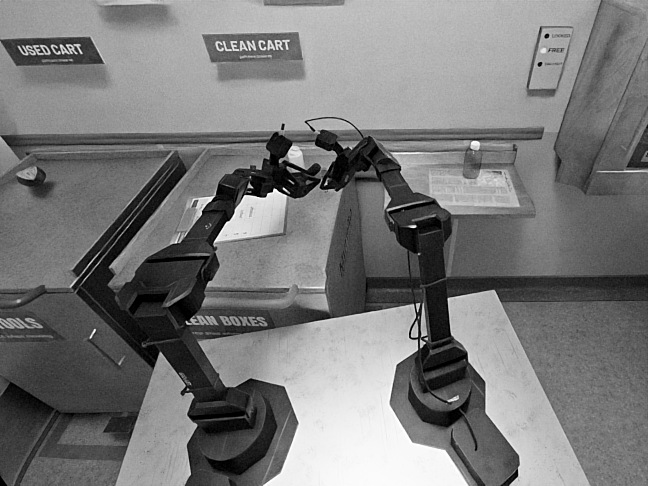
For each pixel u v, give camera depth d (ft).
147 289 1.480
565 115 4.166
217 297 2.865
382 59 3.777
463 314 2.979
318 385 2.545
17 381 3.874
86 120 4.260
